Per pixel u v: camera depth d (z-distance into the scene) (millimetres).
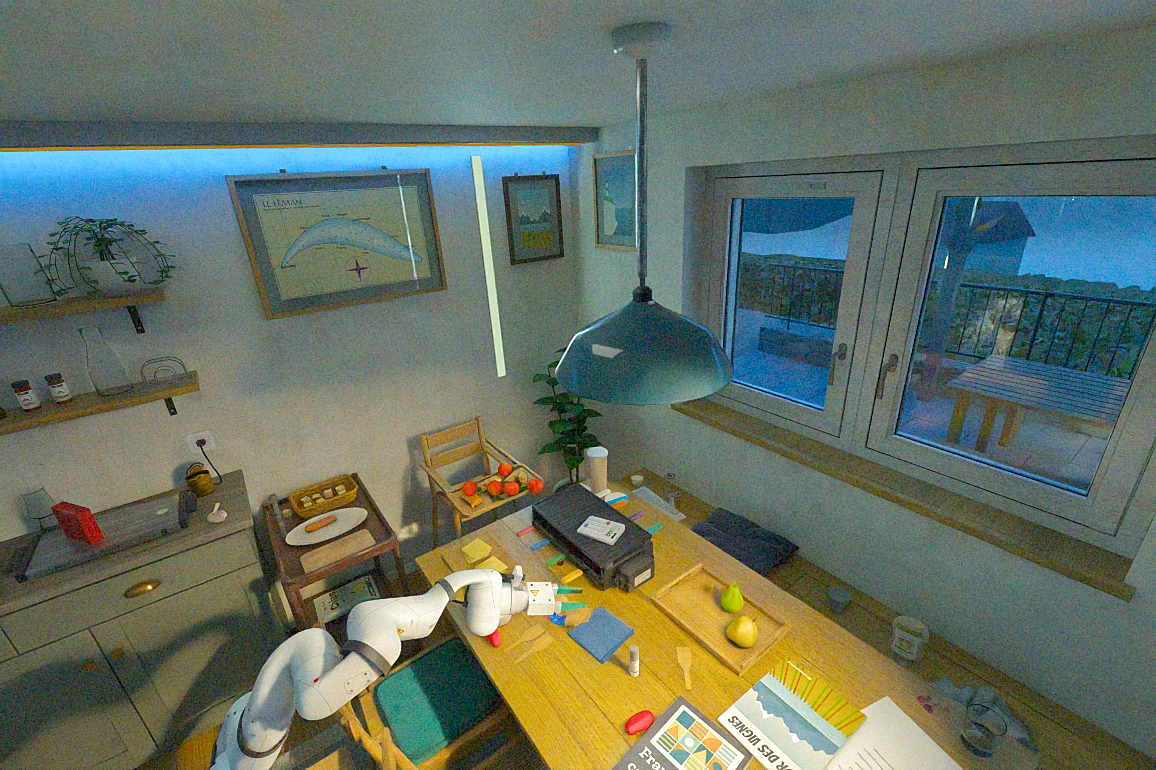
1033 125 1232
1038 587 1486
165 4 650
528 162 2593
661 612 1569
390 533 1962
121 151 1700
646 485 2732
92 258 1732
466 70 1120
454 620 1586
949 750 1154
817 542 2081
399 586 2759
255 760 918
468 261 2551
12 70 900
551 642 1483
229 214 1923
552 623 1552
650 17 822
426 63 1037
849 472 1871
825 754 1153
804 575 2067
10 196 1580
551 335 2989
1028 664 1562
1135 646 1339
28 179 1593
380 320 2373
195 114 1462
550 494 3349
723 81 1431
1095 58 1122
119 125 1500
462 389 2736
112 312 1802
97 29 724
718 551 1809
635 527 1789
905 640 1626
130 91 1122
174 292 1890
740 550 2063
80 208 1680
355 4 691
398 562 2040
